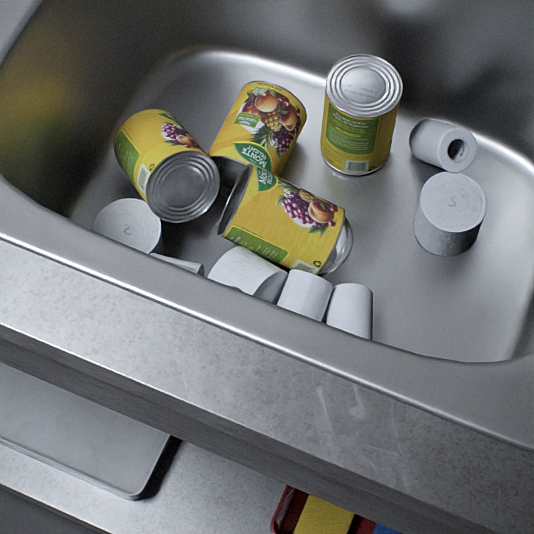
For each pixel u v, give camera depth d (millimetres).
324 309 1012
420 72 1111
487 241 1090
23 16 897
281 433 732
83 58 1015
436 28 1052
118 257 791
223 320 767
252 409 740
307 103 1166
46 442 1476
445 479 719
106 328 767
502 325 1044
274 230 1002
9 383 1516
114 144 1083
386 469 721
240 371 753
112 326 768
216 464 1467
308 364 756
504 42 1027
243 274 993
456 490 715
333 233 1011
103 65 1062
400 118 1155
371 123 1045
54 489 1447
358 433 733
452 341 1038
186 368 753
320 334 764
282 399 744
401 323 1049
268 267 1003
